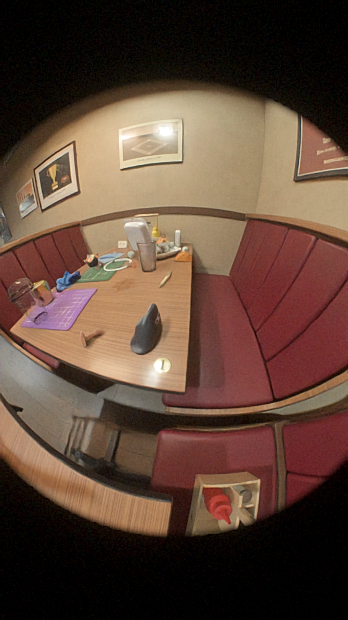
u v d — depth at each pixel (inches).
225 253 40.32
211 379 17.42
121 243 36.67
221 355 20.62
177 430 12.43
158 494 2.58
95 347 9.82
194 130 14.74
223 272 45.35
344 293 6.38
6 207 22.21
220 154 19.14
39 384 25.71
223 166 21.58
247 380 16.70
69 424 19.71
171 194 29.51
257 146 14.58
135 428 22.75
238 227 33.51
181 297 15.53
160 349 10.05
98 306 14.17
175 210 32.67
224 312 29.15
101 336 10.79
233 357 20.16
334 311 7.54
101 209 32.90
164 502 2.00
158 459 8.90
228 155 18.89
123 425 22.96
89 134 13.05
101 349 9.72
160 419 25.08
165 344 10.43
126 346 10.14
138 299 15.21
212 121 11.83
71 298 15.36
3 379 20.68
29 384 24.29
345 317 6.13
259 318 22.61
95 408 25.16
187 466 8.16
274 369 15.29
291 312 14.44
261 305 22.57
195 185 26.91
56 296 15.92
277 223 18.13
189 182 26.48
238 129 12.19
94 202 30.93
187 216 33.81
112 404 26.92
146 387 7.74
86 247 41.74
